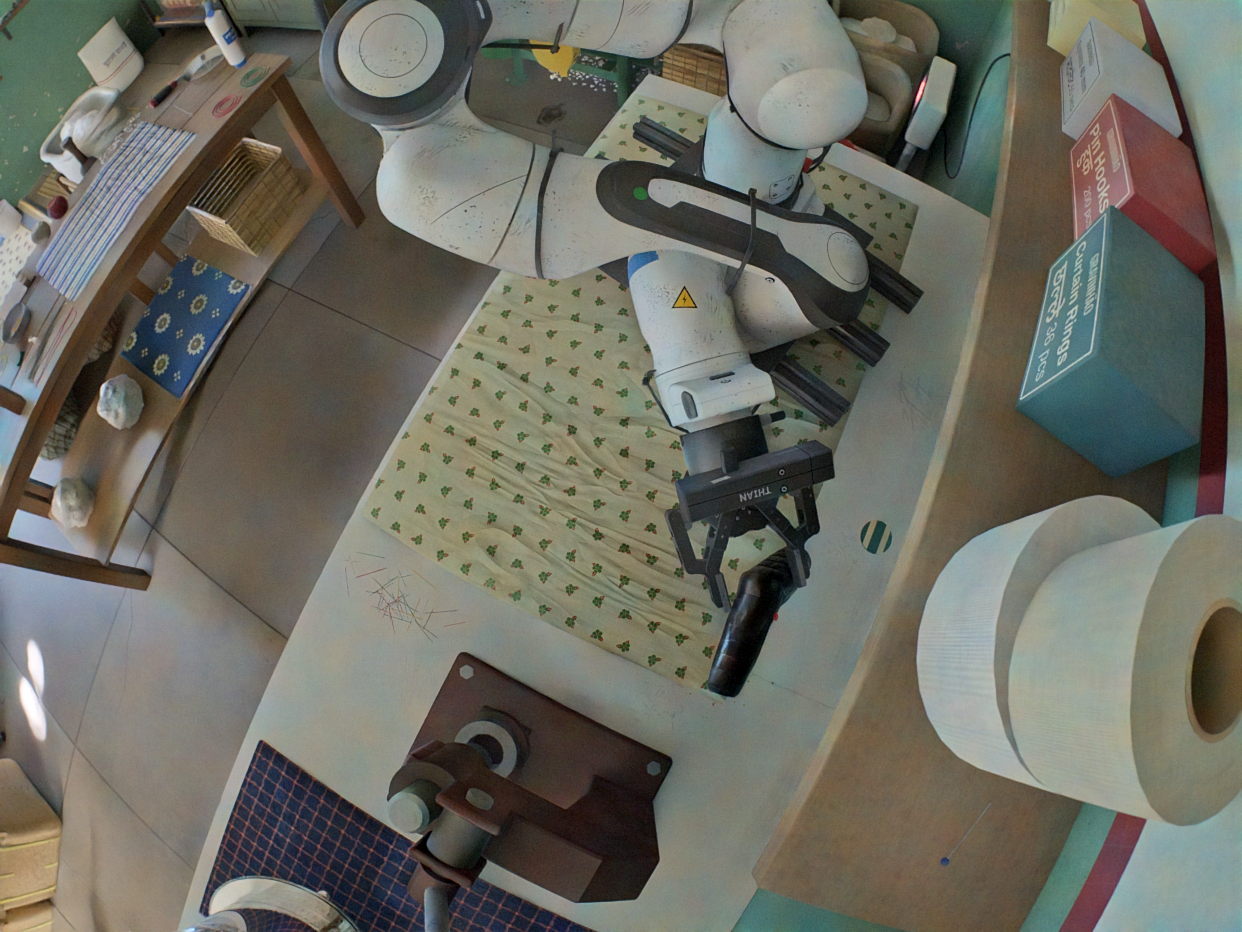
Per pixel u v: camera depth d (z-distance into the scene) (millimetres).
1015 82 379
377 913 567
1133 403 229
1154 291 235
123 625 1471
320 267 1799
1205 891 118
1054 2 412
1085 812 229
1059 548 206
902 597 270
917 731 252
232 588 1513
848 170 852
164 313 1522
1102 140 300
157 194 1047
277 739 630
